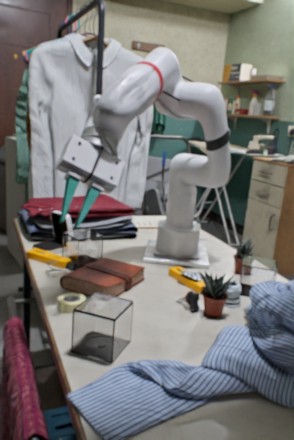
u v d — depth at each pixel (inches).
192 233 45.82
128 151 69.64
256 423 22.98
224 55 177.29
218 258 48.68
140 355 28.17
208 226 178.00
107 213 51.77
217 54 175.99
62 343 28.86
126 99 31.89
